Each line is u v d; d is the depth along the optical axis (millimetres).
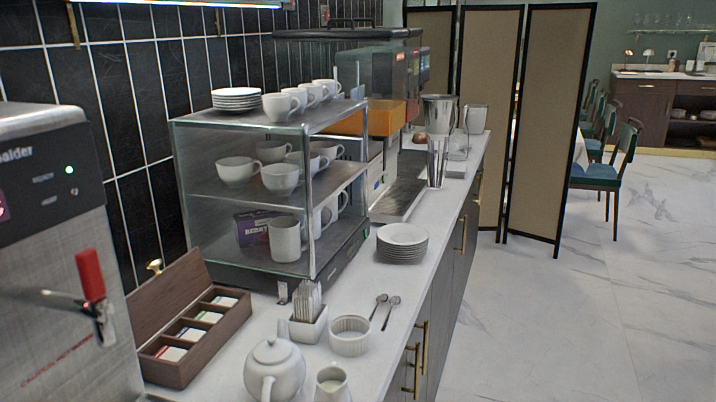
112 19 1047
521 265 3128
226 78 1461
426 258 1345
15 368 569
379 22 2809
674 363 2229
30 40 882
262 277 1146
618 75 5344
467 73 3013
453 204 1733
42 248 584
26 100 888
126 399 746
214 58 1396
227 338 1004
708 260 3162
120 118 1097
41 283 588
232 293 1090
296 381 814
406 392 1267
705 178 4752
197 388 879
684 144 5428
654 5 5435
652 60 5623
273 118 1040
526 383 2118
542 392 2066
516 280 2950
